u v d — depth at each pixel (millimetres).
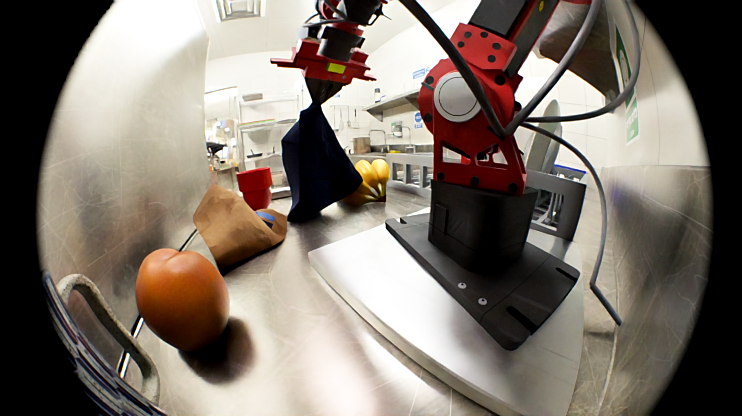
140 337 64
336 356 106
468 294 120
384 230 251
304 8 1066
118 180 79
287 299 157
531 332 84
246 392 69
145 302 55
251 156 1999
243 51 1535
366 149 2679
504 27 71
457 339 97
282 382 83
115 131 60
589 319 84
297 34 228
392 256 192
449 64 118
